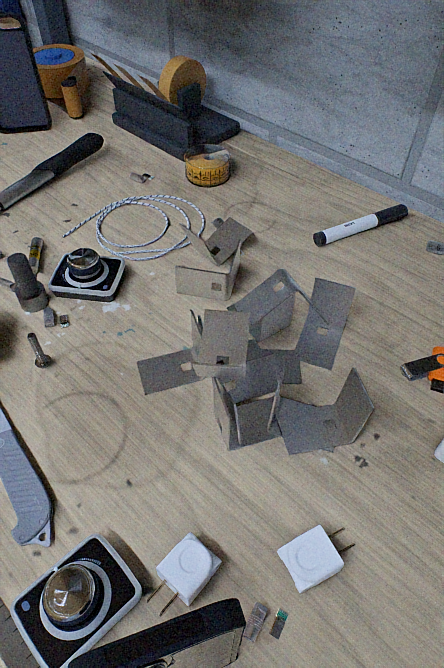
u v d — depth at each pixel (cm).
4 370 47.3
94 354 48.6
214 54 74.1
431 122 57.1
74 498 39.2
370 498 39.3
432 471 40.8
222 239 58.3
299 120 69.9
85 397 45.3
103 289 51.9
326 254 58.5
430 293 54.3
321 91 64.8
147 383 46.1
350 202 65.4
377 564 36.1
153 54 83.6
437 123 56.6
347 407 42.0
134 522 38.0
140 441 42.4
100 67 93.3
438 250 58.7
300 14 60.9
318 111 66.9
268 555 36.4
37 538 36.6
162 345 49.4
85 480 40.1
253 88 72.5
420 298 53.8
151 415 44.1
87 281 52.5
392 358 48.4
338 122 65.6
